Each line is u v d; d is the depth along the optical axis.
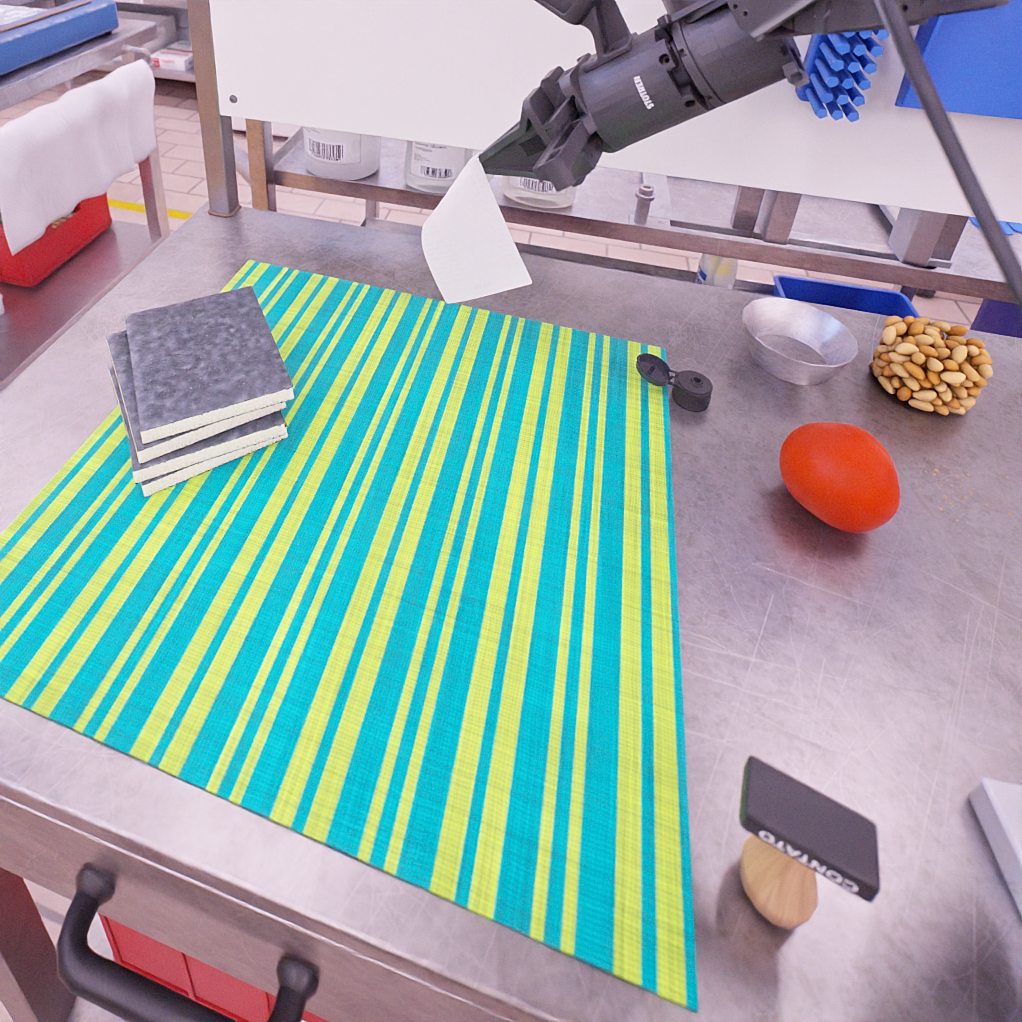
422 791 0.309
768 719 0.338
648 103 0.381
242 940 0.326
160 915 0.344
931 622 0.381
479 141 0.636
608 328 0.599
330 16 0.627
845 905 0.280
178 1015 0.305
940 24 0.460
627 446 0.483
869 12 0.279
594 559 0.408
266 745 0.323
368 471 0.461
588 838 0.295
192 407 0.444
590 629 0.372
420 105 0.638
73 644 0.361
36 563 0.400
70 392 0.522
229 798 0.305
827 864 0.246
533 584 0.394
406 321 0.600
